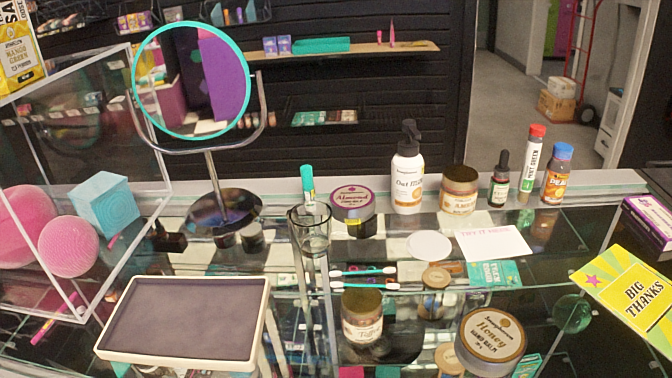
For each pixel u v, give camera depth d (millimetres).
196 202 537
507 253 407
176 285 402
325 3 1657
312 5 1652
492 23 5123
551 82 2986
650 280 333
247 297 383
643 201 430
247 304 374
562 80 2904
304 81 1858
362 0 1636
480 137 2798
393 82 1821
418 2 1603
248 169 2163
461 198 456
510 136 2779
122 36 1779
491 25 5177
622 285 336
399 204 486
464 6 1596
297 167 2129
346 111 1869
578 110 2828
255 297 382
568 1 4353
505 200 481
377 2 1621
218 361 302
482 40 5446
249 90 435
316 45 1571
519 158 2469
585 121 2847
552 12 4467
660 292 317
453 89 1830
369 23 1677
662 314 294
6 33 271
